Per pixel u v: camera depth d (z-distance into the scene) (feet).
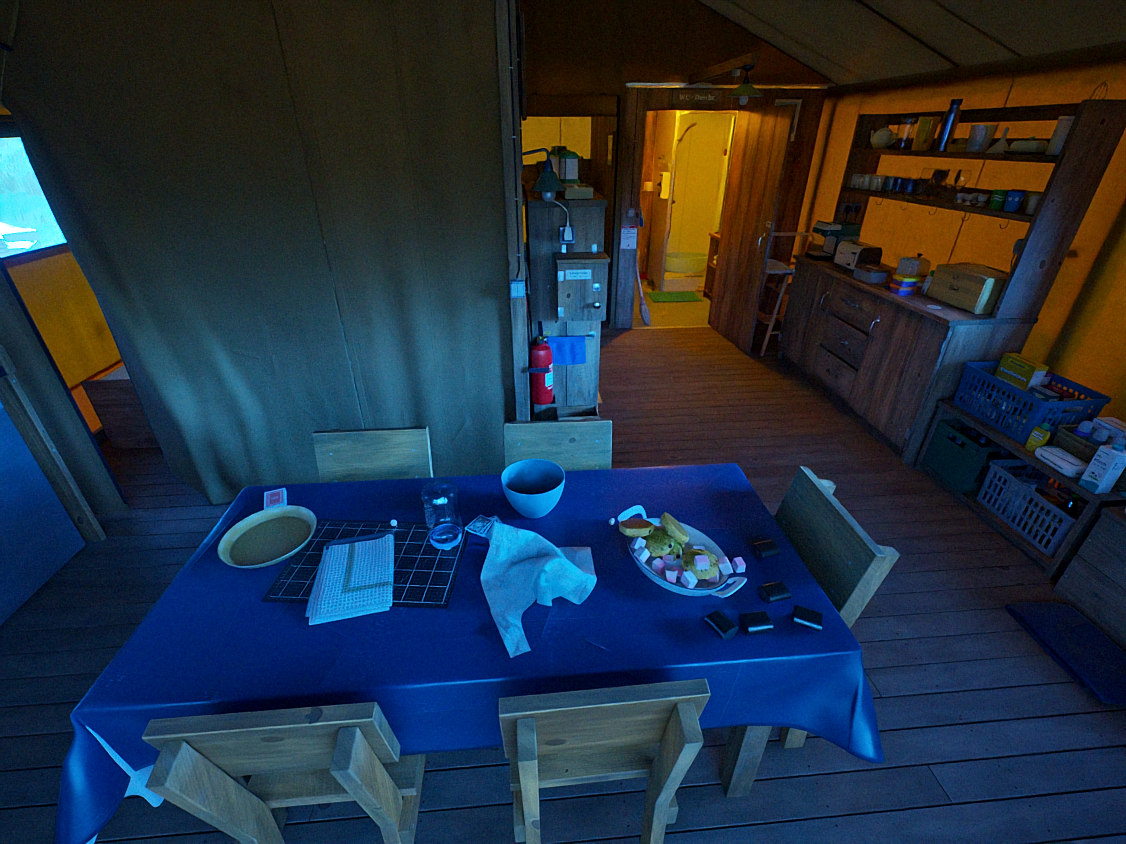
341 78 6.133
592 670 3.479
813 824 4.853
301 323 7.510
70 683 6.112
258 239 6.876
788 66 14.054
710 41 13.636
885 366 10.472
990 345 9.072
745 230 14.700
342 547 4.426
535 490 5.114
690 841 4.737
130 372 7.853
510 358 8.032
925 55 10.620
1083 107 7.328
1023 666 6.296
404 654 3.592
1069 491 8.148
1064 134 7.773
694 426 11.507
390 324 7.647
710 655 3.574
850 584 4.205
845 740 3.698
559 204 7.140
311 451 8.554
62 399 7.748
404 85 6.211
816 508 4.733
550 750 3.356
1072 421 7.951
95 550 8.075
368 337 7.675
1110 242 7.915
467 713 3.565
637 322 17.888
